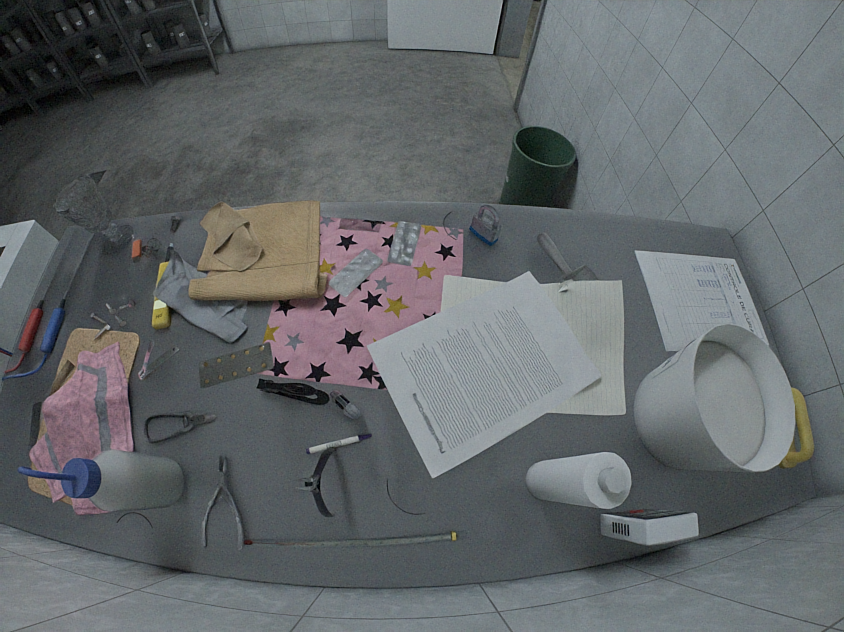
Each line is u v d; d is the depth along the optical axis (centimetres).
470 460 45.0
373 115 211.3
